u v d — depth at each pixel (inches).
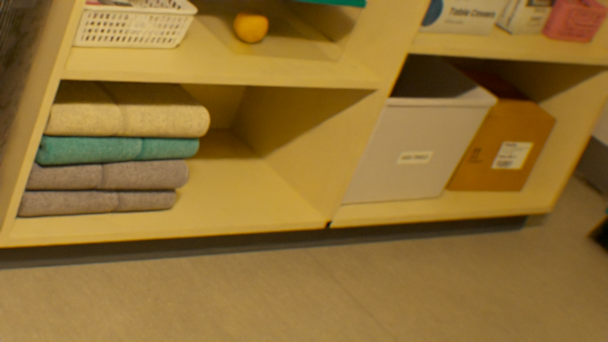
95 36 81.22
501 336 96.36
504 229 114.13
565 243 116.50
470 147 107.01
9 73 68.32
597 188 132.41
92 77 76.84
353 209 99.44
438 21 95.22
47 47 74.99
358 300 94.50
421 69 109.31
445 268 103.92
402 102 95.43
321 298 93.04
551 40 105.28
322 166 96.73
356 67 92.47
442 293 99.75
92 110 80.59
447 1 94.56
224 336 84.37
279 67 87.26
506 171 111.24
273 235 96.30
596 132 133.75
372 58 92.73
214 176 96.88
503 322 98.54
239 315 87.35
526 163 112.06
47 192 82.39
